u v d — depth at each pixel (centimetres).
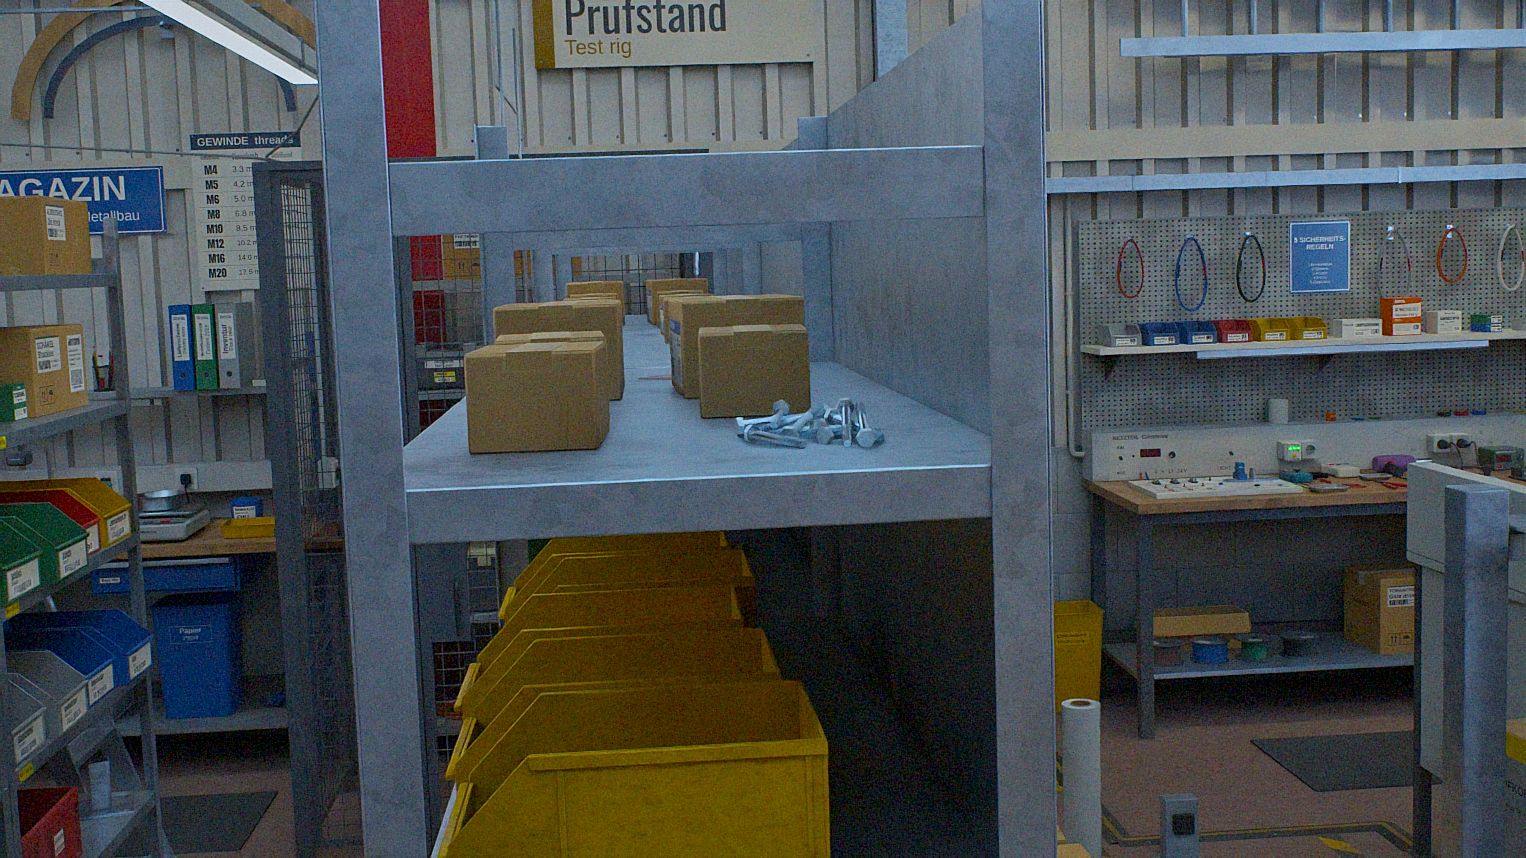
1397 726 630.8
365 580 93.2
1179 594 696.2
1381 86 685.2
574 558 169.8
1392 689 682.6
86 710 380.0
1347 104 684.8
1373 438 678.4
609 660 133.6
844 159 93.1
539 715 116.2
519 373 108.8
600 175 92.2
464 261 613.7
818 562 196.3
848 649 179.6
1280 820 533.0
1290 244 681.2
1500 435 682.6
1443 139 685.6
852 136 170.5
